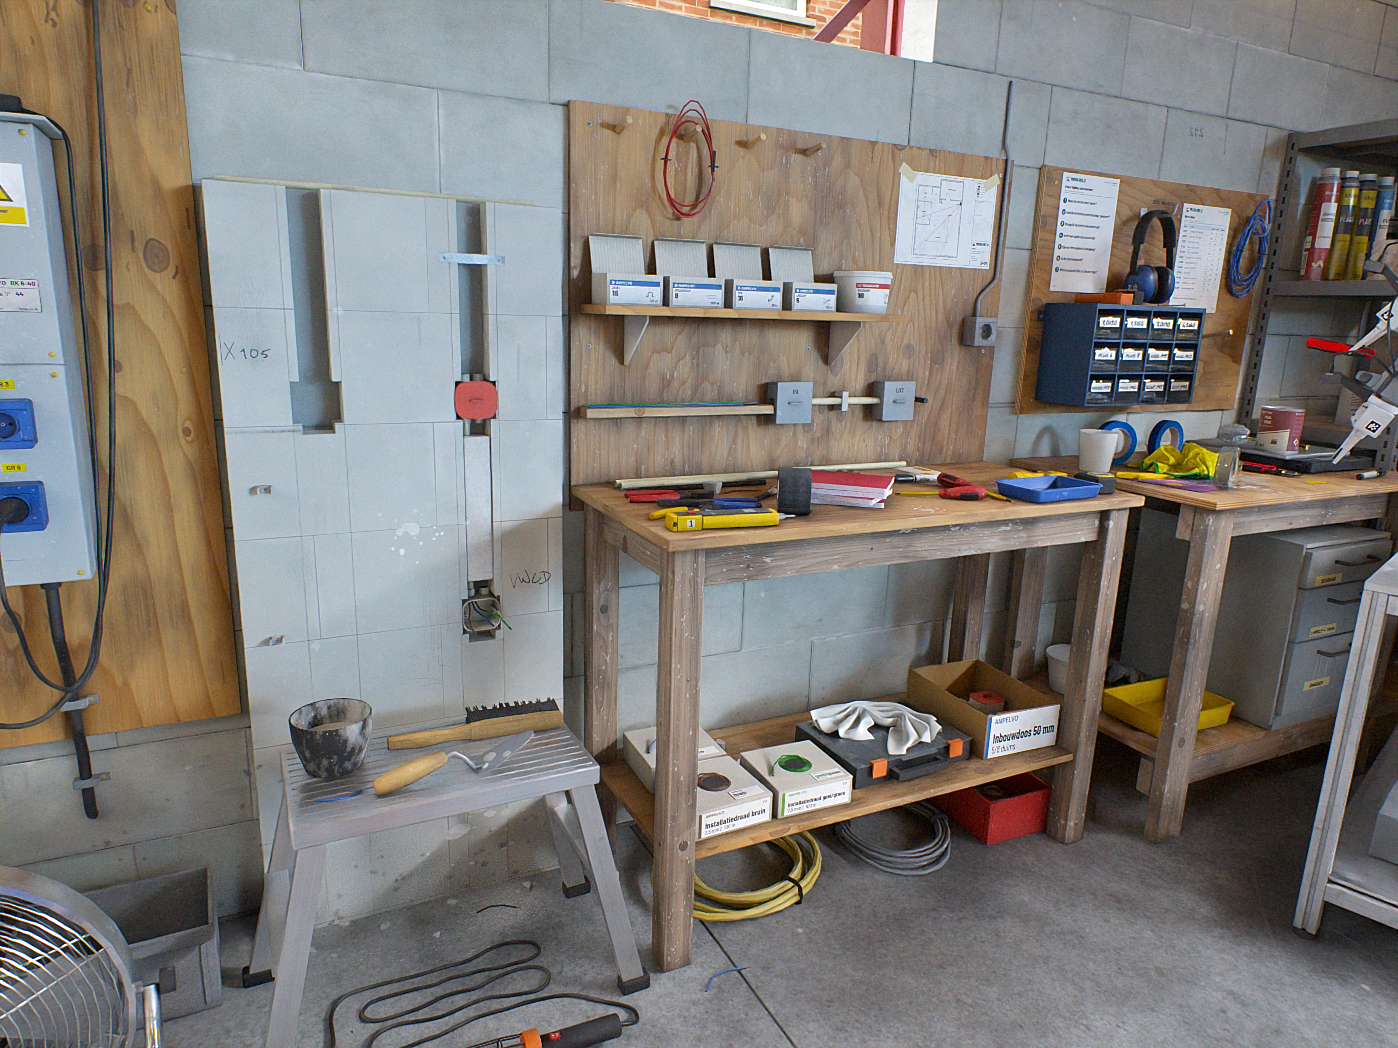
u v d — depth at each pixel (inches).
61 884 47.63
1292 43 104.38
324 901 71.54
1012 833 86.60
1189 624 82.07
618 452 77.66
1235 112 102.70
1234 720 94.84
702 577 61.89
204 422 63.29
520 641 74.04
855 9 87.33
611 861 63.84
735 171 76.71
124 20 56.46
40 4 54.53
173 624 65.26
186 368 62.09
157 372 61.39
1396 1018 66.08
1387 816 74.70
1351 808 84.26
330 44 62.23
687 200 75.39
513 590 72.79
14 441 52.46
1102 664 83.00
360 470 65.54
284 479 63.42
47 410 54.28
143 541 63.25
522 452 70.59
